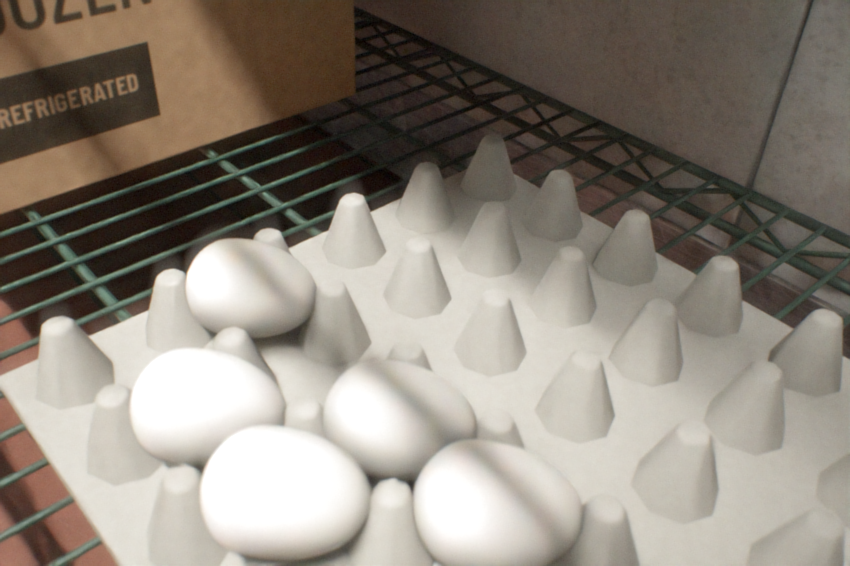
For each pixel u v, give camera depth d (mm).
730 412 329
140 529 292
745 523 302
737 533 299
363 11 723
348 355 361
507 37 634
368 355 366
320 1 528
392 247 431
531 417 340
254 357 331
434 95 728
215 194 776
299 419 294
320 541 259
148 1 450
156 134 495
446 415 285
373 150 826
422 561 278
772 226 526
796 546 269
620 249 408
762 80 492
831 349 347
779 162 505
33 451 529
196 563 278
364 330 367
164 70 477
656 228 591
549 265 423
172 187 783
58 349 326
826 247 504
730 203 543
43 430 326
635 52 552
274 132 875
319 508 256
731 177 534
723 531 299
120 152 484
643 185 505
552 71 613
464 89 605
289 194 780
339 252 414
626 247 406
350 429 281
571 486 268
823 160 483
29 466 322
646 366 354
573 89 605
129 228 727
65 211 463
